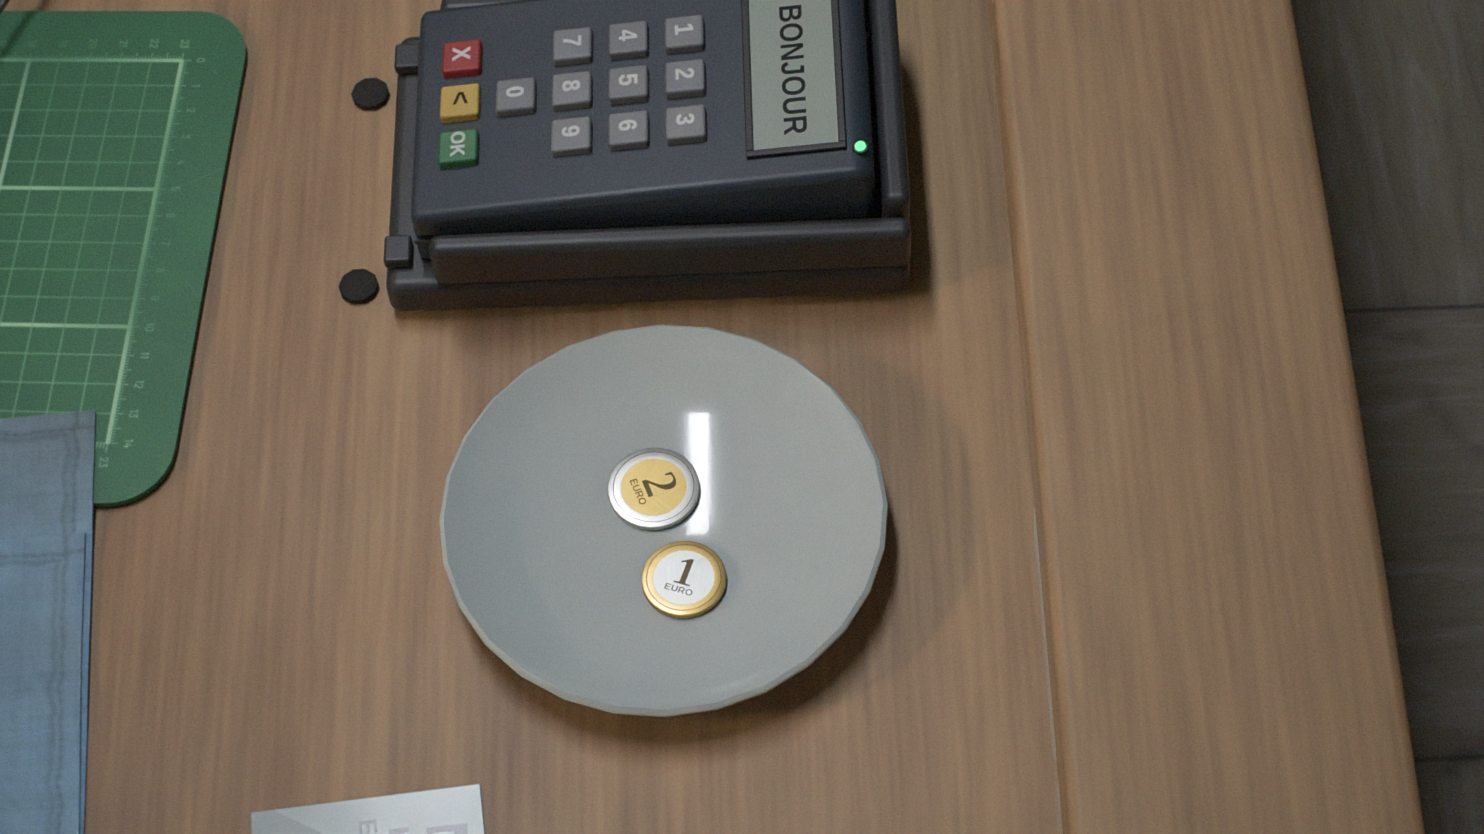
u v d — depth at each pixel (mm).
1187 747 589
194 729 755
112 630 771
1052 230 659
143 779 747
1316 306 646
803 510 781
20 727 753
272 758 750
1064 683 598
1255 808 582
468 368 813
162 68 870
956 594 771
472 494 776
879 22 824
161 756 751
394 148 837
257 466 797
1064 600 608
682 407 799
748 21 813
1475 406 1845
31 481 792
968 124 854
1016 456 793
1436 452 1827
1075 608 607
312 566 780
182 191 845
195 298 824
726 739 750
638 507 780
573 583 771
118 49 874
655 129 799
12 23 881
